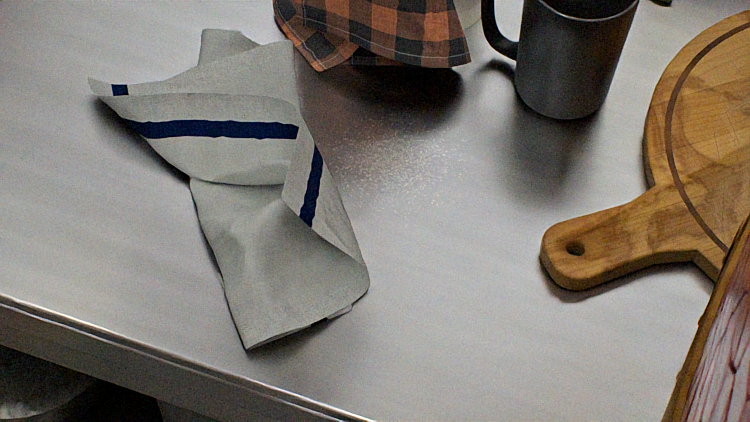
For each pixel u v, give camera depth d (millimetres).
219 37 1272
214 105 1209
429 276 1163
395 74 1277
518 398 1107
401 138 1238
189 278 1152
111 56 1273
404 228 1188
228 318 1134
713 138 1230
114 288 1144
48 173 1202
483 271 1168
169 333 1124
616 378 1120
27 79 1255
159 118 1198
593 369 1124
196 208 1189
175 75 1258
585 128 1253
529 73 1231
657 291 1166
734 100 1254
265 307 1111
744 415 572
